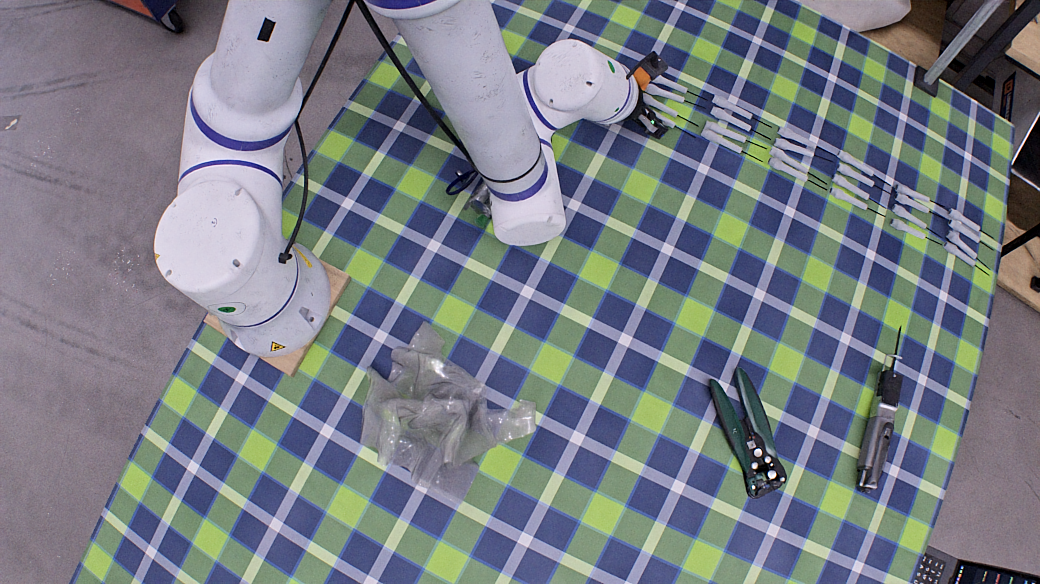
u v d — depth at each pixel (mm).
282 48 682
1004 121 1212
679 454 993
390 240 1106
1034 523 1721
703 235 1111
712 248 1104
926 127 1197
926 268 1094
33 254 2028
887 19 1625
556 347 1048
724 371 1035
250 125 792
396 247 1102
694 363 1040
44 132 2204
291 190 1138
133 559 922
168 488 965
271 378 1029
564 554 945
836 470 980
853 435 998
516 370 1036
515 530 957
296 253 977
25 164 2157
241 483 972
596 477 983
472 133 697
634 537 952
